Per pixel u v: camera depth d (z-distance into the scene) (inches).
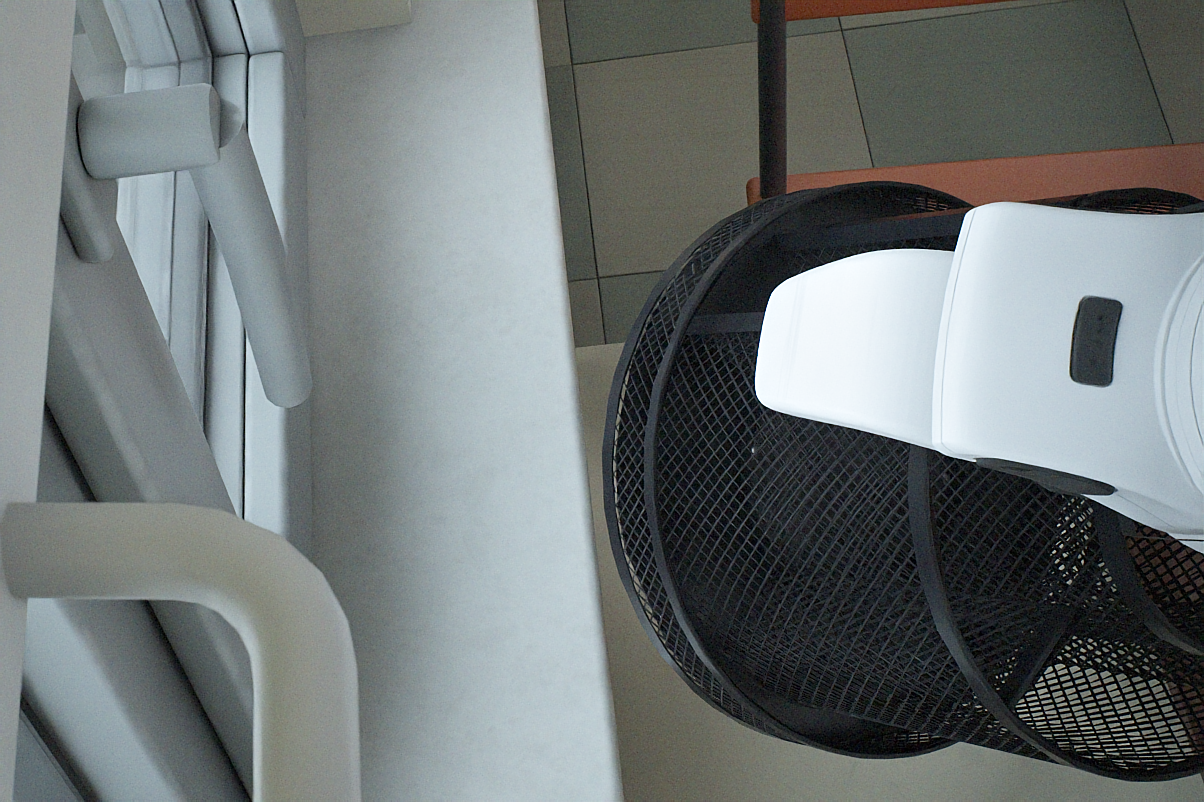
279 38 38.64
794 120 87.10
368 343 39.14
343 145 42.24
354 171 41.77
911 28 89.00
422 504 36.82
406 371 38.60
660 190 86.14
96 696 23.99
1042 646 26.17
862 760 40.03
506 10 43.70
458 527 36.40
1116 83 85.25
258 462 33.28
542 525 36.13
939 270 21.28
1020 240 19.38
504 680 34.50
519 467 36.92
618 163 87.40
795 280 22.96
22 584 6.32
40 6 7.56
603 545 43.83
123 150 19.60
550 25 92.85
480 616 35.29
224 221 20.58
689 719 41.16
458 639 35.10
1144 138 83.35
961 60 87.45
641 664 42.05
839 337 21.73
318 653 5.90
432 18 43.94
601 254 84.70
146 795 26.42
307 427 35.80
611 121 88.86
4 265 6.69
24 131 7.13
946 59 87.63
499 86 42.45
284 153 37.25
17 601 6.41
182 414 25.13
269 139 37.43
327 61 43.74
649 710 41.42
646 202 85.89
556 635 34.82
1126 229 19.24
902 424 21.09
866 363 21.36
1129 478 18.88
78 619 22.56
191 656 26.51
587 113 89.37
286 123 37.75
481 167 41.24
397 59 43.41
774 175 61.46
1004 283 19.33
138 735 24.95
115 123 19.57
